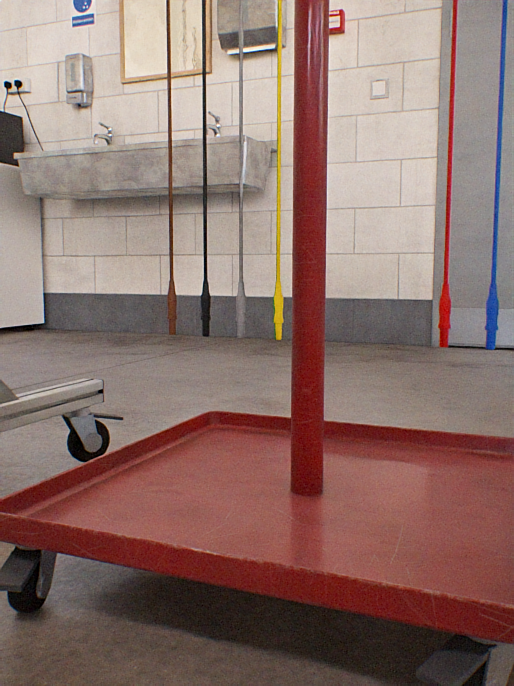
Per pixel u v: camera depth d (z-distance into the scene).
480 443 0.940
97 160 3.048
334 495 0.766
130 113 3.408
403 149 2.909
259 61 3.117
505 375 2.143
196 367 2.304
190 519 0.692
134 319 3.526
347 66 2.964
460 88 2.789
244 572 0.540
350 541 0.637
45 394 1.050
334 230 3.063
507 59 2.710
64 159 3.114
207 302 0.697
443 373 2.182
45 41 3.560
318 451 0.762
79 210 3.588
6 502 0.682
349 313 3.077
